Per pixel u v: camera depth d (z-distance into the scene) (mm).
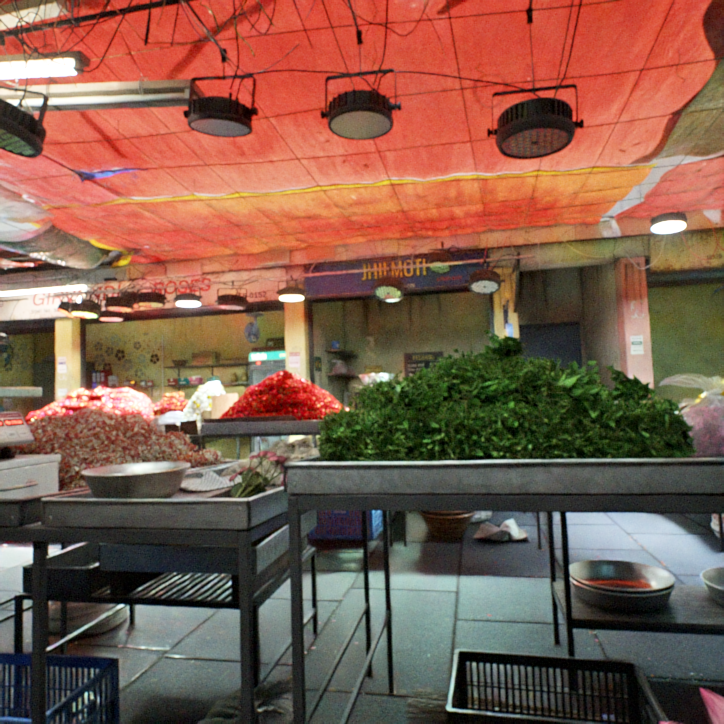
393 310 7759
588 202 4414
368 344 7803
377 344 7777
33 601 1182
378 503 1032
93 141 3215
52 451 1736
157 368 9008
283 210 4283
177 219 4504
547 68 2644
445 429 1031
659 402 1115
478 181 3918
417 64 2579
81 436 1792
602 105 2909
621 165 3682
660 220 4382
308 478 1061
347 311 7894
